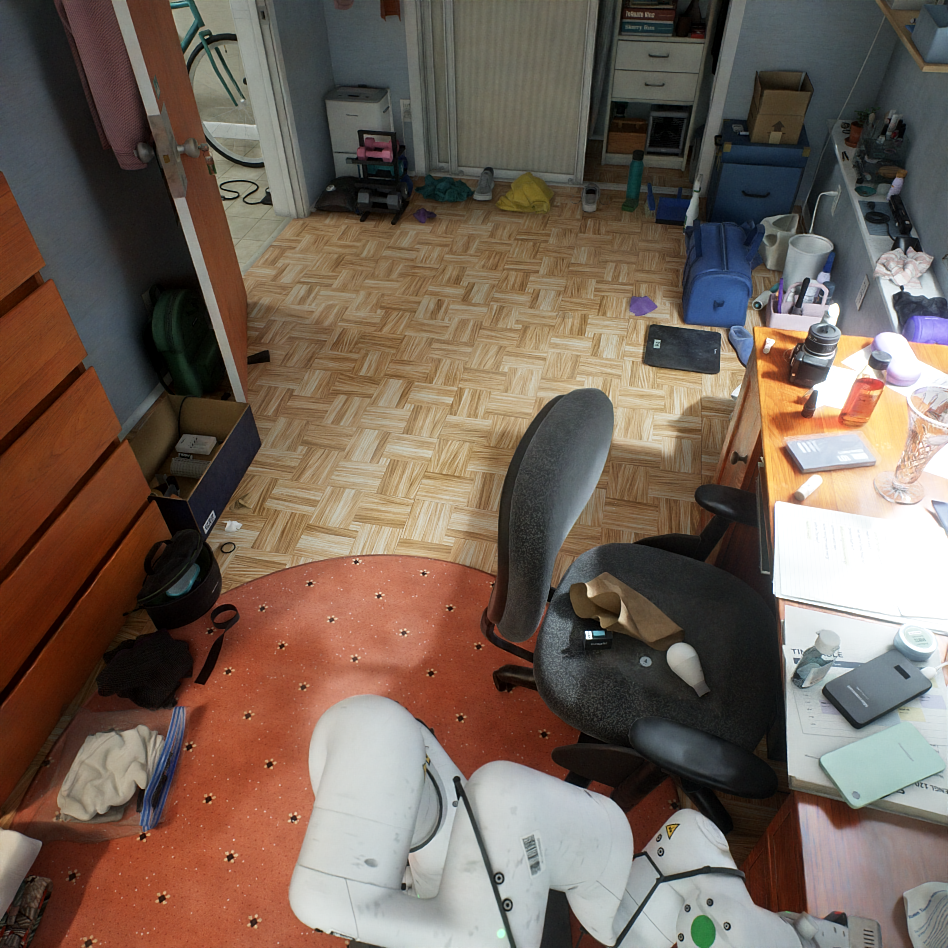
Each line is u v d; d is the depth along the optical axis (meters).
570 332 3.095
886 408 1.549
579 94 3.828
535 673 1.498
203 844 1.650
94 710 1.886
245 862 1.622
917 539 1.287
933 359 1.670
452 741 1.811
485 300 3.286
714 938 0.654
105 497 1.860
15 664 1.643
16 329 1.515
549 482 1.216
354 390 2.832
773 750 1.744
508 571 1.229
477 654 1.985
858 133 3.326
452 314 3.208
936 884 0.895
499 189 4.120
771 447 1.468
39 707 1.737
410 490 2.441
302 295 3.338
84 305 2.397
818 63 3.482
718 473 2.041
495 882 0.544
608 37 3.930
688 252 3.315
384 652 1.994
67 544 1.750
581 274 3.437
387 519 2.350
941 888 0.885
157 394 2.815
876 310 2.585
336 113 3.861
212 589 2.068
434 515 2.359
